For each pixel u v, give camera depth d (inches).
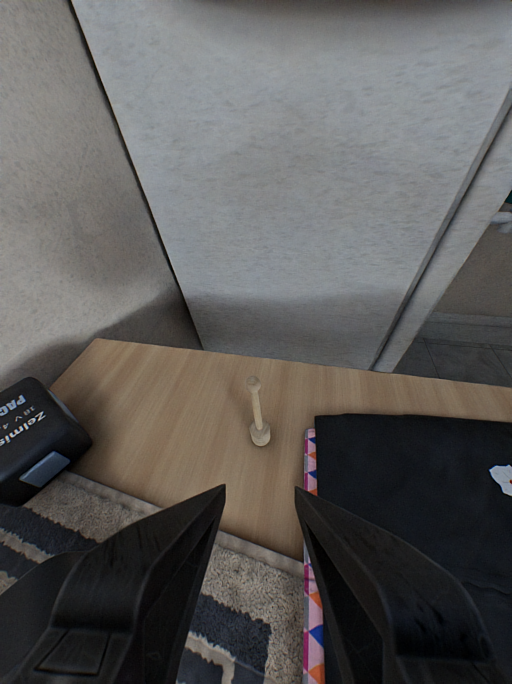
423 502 7.20
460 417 9.11
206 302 22.94
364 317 19.82
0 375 11.15
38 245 12.16
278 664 5.46
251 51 10.42
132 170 17.83
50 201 12.50
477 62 9.27
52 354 13.41
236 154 13.38
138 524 2.83
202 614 6.13
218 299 22.25
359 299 18.63
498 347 45.44
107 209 16.01
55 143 12.45
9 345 11.38
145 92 12.30
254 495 8.01
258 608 6.10
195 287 21.79
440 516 6.93
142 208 19.28
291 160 13.00
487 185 11.88
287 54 10.24
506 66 9.19
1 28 9.97
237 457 8.94
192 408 10.64
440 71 9.64
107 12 10.55
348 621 2.74
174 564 2.50
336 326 21.31
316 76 10.52
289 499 7.82
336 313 20.20
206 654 5.67
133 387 11.84
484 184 11.88
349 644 2.56
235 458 8.92
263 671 5.41
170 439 9.72
